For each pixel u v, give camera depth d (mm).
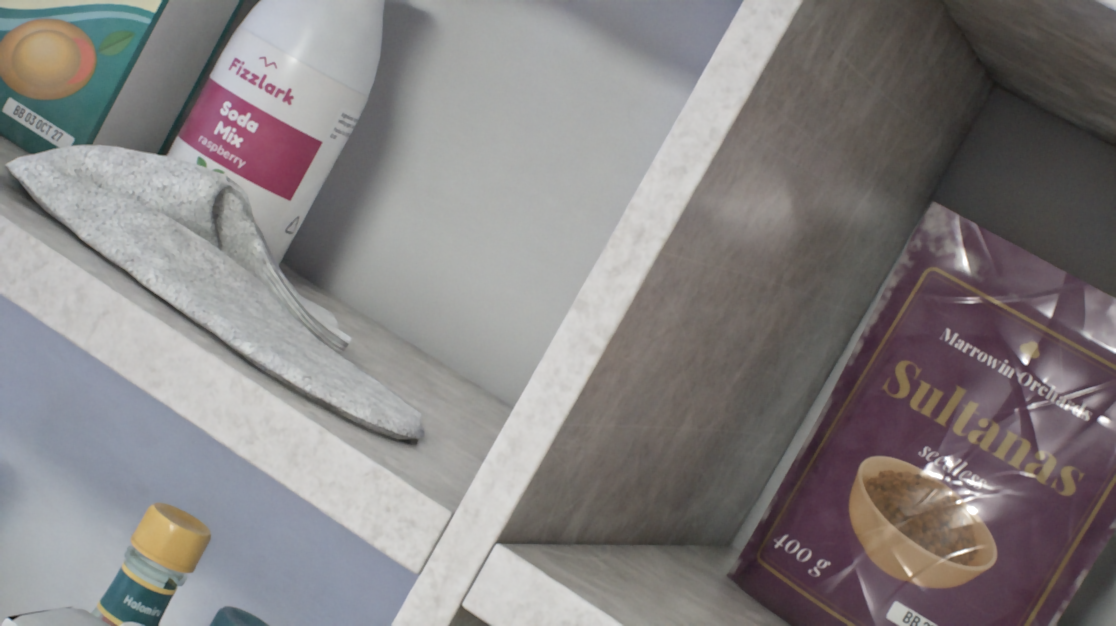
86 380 1095
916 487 821
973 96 918
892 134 838
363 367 879
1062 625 911
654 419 763
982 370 831
